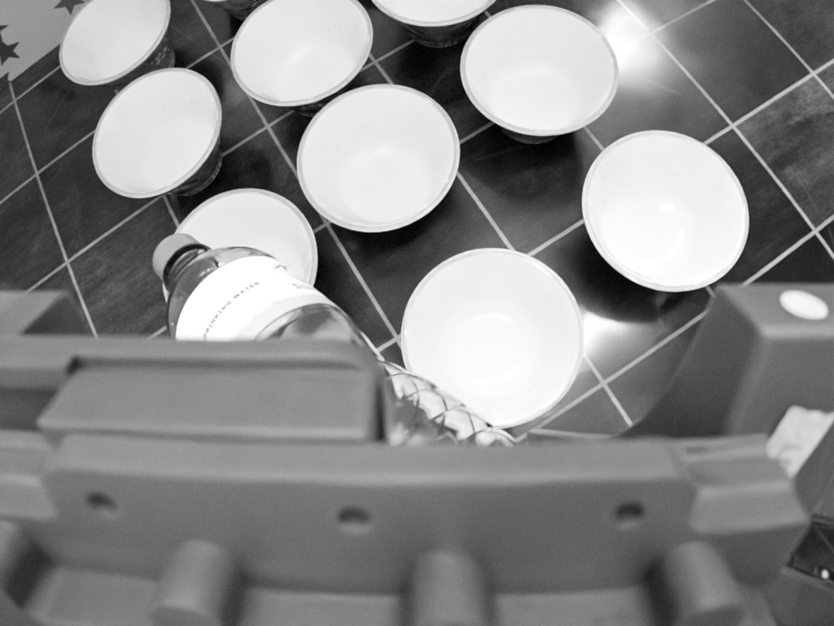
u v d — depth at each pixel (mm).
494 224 455
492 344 422
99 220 500
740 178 440
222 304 201
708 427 62
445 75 490
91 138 522
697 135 452
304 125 495
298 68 495
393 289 453
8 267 503
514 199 458
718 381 60
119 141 463
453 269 389
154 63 481
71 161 520
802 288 57
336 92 437
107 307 479
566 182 456
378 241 463
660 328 422
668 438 72
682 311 423
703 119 455
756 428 57
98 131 444
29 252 503
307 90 488
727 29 472
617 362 421
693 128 454
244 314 196
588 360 424
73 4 528
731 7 476
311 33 485
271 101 429
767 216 431
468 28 467
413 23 431
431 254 456
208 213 421
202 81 442
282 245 453
